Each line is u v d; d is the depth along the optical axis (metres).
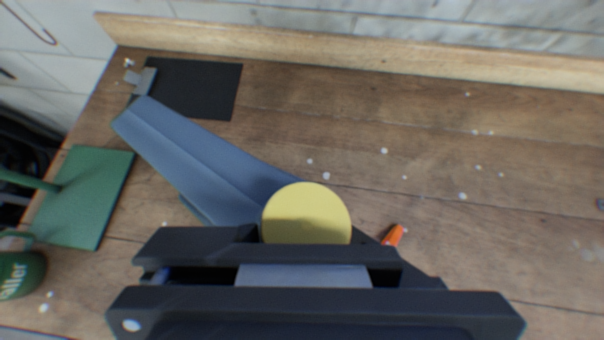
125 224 0.438
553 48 0.464
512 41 0.463
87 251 0.421
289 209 0.112
